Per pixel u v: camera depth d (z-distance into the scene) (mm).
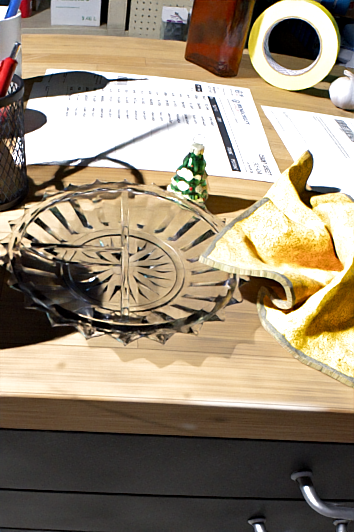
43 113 508
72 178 438
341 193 407
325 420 322
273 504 508
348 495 484
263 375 323
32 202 416
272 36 3435
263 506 514
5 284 360
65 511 542
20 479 470
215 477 453
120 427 339
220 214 416
